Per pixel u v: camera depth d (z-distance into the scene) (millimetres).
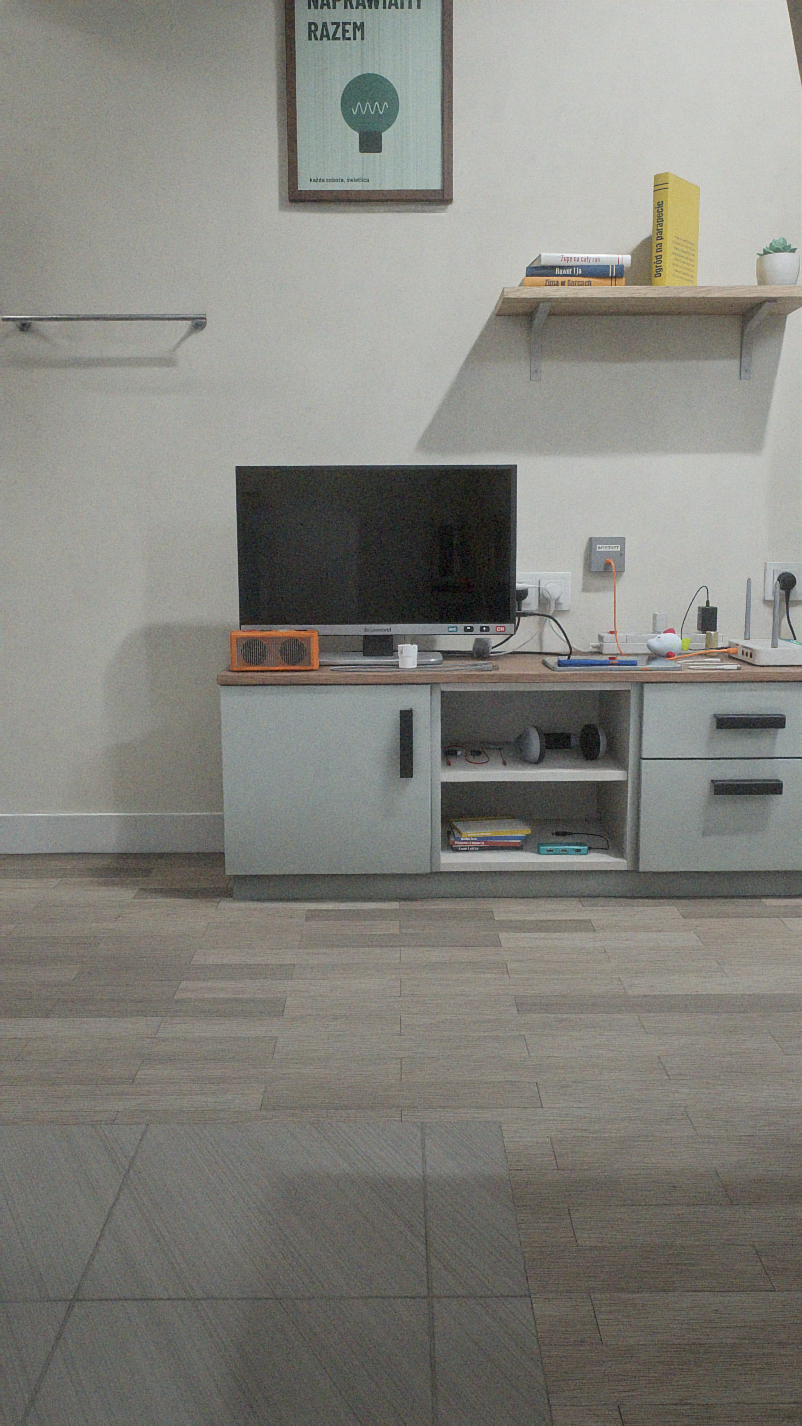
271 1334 1028
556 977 1852
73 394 2454
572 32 2355
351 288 2426
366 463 2479
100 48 2354
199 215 2403
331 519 2276
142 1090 1481
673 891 2261
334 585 2295
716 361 2453
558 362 2451
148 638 2532
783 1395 952
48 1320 1048
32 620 2524
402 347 2444
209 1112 1424
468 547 2286
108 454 2473
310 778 2180
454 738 2535
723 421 2471
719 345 2448
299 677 2144
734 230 2414
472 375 2454
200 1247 1154
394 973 1872
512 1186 1259
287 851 2201
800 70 630
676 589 2524
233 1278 1106
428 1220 1199
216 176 2392
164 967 1903
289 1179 1275
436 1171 1289
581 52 2361
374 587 2296
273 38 2353
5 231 2405
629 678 2148
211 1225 1191
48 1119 1409
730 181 2400
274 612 2302
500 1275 1108
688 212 2322
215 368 2448
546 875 2255
